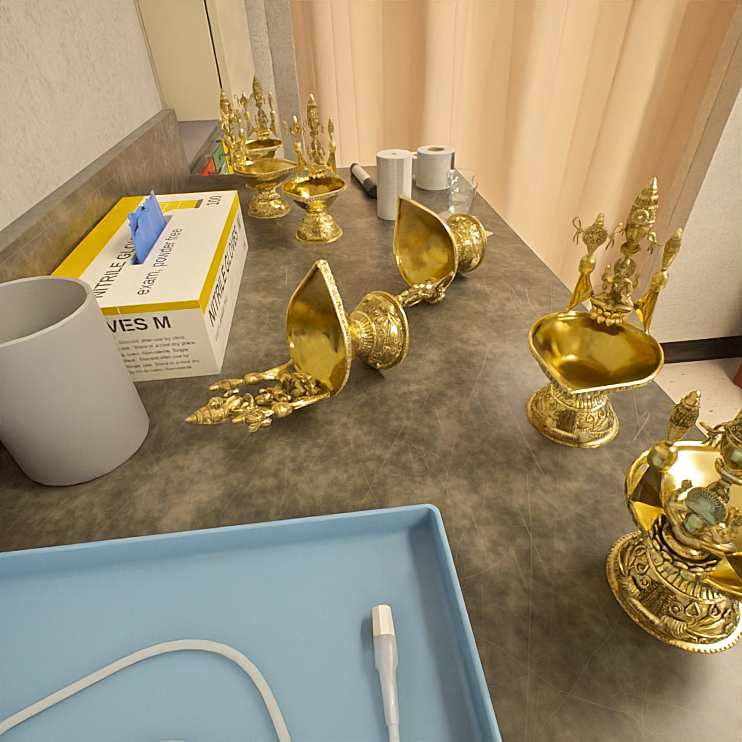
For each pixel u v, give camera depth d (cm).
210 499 26.8
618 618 21.1
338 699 18.7
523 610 21.5
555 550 23.8
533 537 24.4
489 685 19.2
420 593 22.0
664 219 153.8
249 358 37.4
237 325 41.4
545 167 170.0
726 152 132.6
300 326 33.5
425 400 33.0
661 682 19.1
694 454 21.5
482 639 20.6
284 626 20.9
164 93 71.3
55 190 40.7
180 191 71.5
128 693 19.0
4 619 21.5
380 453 29.2
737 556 15.4
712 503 14.8
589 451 28.9
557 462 28.3
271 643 20.4
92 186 43.8
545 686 19.1
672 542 16.6
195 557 23.6
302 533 23.5
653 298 27.4
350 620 21.1
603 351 29.9
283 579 22.7
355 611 21.4
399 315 32.6
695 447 21.4
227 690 19.0
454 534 24.7
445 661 19.7
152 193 41.3
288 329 33.7
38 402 23.9
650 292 27.4
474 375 35.0
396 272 48.7
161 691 19.1
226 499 26.8
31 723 18.3
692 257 152.7
